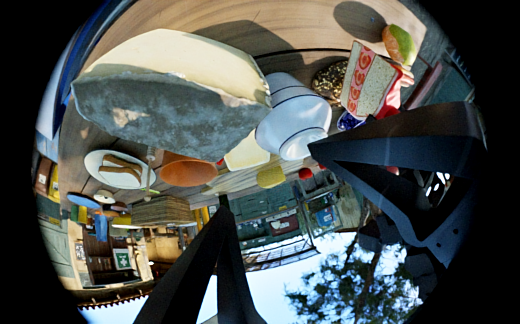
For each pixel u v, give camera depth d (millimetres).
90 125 81
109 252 957
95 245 708
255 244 2493
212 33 85
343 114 248
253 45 112
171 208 430
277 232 2466
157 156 235
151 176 268
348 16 66
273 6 67
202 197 587
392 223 57
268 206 2230
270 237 2502
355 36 94
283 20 85
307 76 169
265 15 77
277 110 120
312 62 145
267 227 2588
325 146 54
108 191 257
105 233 411
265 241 2487
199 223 1950
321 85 165
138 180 228
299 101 114
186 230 7606
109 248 994
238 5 61
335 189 2218
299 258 3537
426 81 371
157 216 391
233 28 87
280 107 118
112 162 154
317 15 75
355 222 4273
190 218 571
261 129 139
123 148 168
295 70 157
